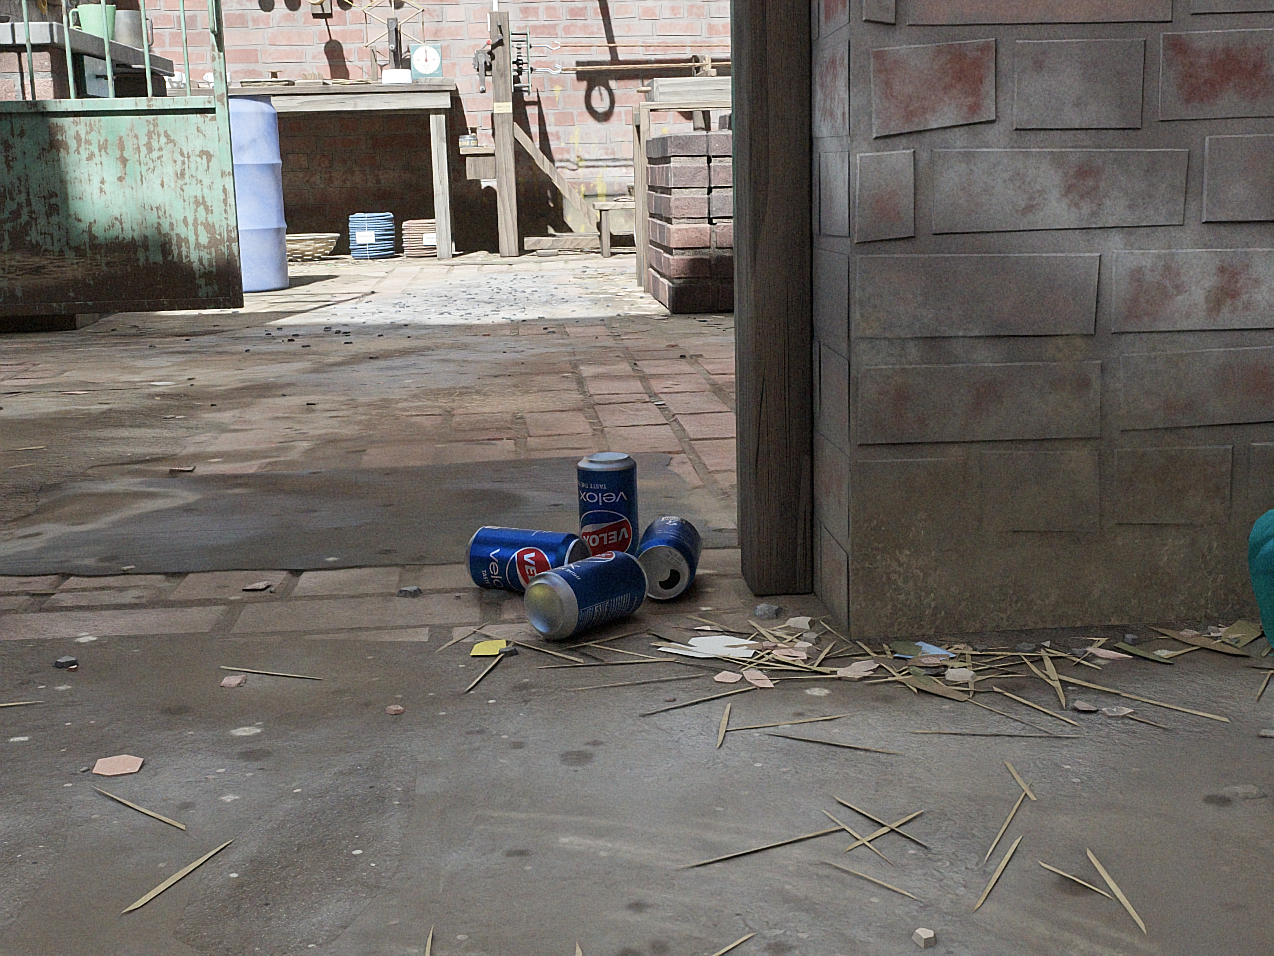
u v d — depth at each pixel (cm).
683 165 435.9
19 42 426.0
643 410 275.4
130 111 419.9
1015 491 138.0
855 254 132.9
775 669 132.7
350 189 800.7
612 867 96.2
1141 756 111.6
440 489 208.5
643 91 516.1
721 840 99.6
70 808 107.4
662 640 142.0
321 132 794.1
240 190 556.0
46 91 431.1
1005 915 88.8
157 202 425.2
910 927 87.7
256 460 235.6
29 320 442.5
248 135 554.2
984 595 139.4
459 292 542.6
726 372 320.8
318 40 785.1
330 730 121.1
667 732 118.7
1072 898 90.6
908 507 137.2
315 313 476.5
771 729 118.8
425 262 721.3
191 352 381.2
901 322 134.2
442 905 91.8
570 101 801.6
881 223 132.4
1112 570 140.0
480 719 122.6
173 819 105.1
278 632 147.2
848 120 131.0
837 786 107.7
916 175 132.1
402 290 561.8
